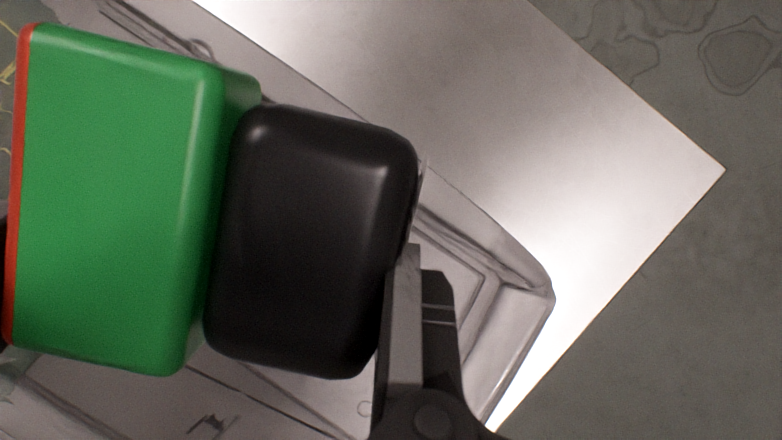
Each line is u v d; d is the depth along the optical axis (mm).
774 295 1129
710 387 1121
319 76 265
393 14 266
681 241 1141
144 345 87
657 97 1162
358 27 266
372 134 84
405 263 92
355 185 83
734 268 1135
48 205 82
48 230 83
